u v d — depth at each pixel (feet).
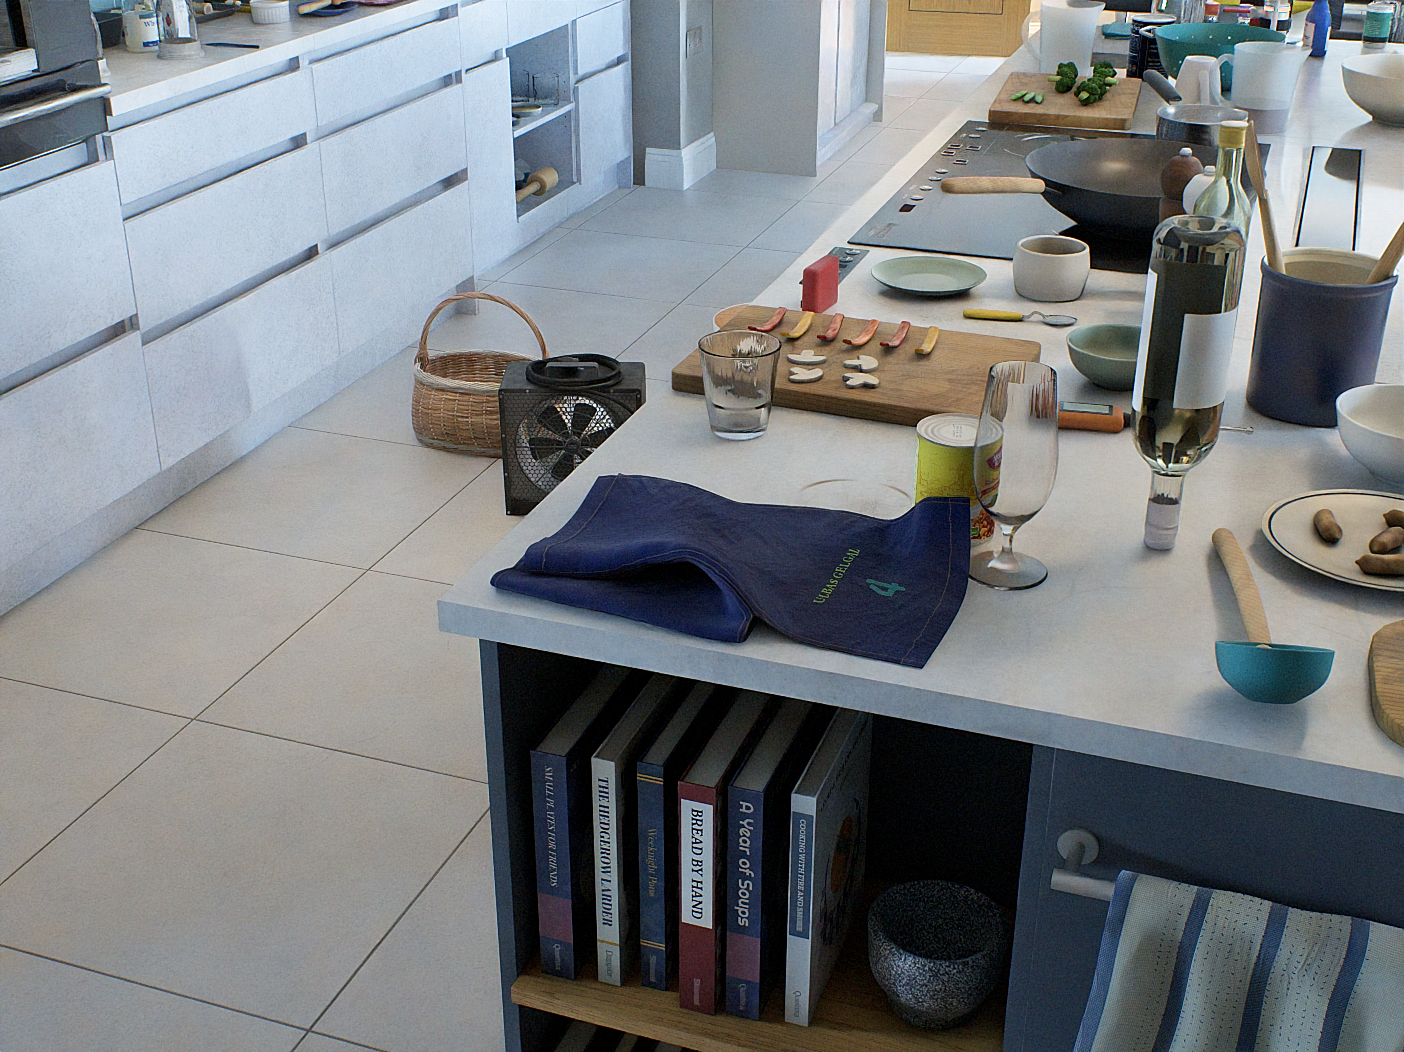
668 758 4.985
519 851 5.237
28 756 9.417
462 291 16.031
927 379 6.042
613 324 15.875
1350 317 5.648
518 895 5.284
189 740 9.563
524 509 12.132
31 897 8.315
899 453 5.634
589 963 5.432
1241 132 6.122
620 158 19.753
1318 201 8.433
